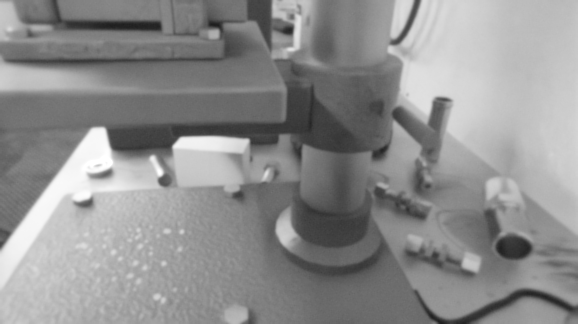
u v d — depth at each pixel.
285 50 1.066
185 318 0.286
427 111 0.778
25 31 0.204
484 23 0.594
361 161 0.302
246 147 0.489
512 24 0.536
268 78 0.194
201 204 0.415
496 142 0.579
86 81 0.181
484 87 0.601
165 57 0.218
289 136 0.660
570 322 0.318
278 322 0.285
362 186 0.320
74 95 0.171
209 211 0.404
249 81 0.188
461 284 0.370
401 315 0.293
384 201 0.492
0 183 2.082
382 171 0.561
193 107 0.182
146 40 0.212
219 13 0.239
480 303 0.350
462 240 0.428
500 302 0.344
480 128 0.615
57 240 0.358
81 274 0.321
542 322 0.334
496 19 0.567
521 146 0.529
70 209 0.401
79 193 0.413
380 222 0.453
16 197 1.970
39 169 2.224
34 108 0.172
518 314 0.340
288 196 0.433
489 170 0.572
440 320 0.321
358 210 0.327
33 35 0.213
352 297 0.307
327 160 0.298
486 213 0.439
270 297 0.305
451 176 0.554
